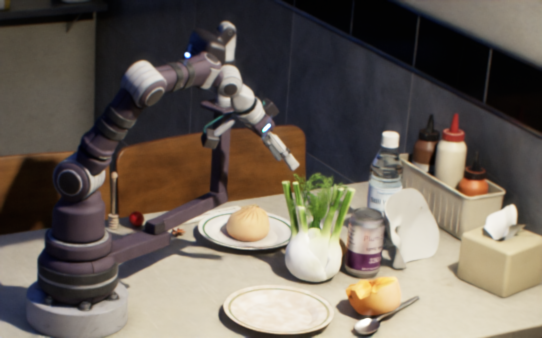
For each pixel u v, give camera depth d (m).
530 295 2.862
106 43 4.692
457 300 2.823
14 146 4.778
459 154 3.094
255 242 2.994
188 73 2.515
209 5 4.079
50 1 4.550
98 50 4.753
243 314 2.702
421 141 3.168
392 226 2.927
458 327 2.723
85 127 4.869
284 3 3.739
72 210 2.541
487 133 3.136
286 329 2.666
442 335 2.691
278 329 2.664
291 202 2.818
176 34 4.274
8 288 2.754
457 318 2.756
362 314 2.724
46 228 3.233
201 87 2.570
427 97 3.296
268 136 2.713
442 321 2.741
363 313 2.718
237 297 2.741
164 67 2.490
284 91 3.814
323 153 3.703
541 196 3.021
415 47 3.304
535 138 3.007
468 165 3.210
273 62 3.837
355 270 2.872
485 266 2.851
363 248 2.849
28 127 4.775
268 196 3.222
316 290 2.825
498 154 3.116
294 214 2.827
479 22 3.112
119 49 4.618
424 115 3.316
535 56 2.979
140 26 4.466
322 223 3.094
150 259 2.903
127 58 4.579
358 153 3.568
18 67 4.677
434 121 3.288
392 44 3.376
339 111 3.609
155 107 4.468
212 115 4.168
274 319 2.698
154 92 2.448
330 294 2.813
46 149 4.836
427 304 2.800
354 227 2.842
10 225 3.201
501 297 2.846
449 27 3.183
